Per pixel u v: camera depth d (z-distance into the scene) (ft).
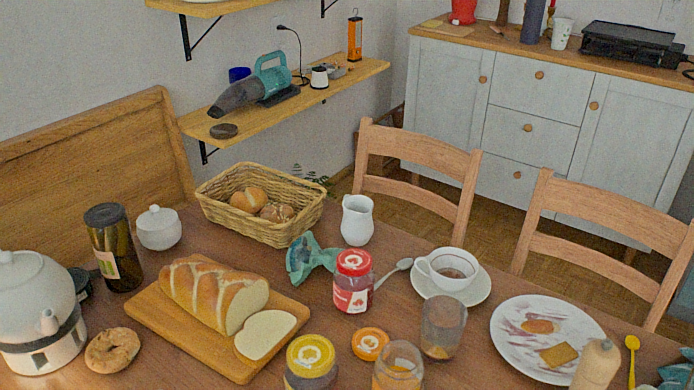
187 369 2.693
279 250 3.552
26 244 4.473
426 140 4.435
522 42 6.667
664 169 6.098
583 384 2.216
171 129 5.372
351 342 2.867
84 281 3.109
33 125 4.377
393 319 3.019
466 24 7.401
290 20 6.664
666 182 6.127
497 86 6.874
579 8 7.076
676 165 5.972
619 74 5.878
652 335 2.917
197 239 3.644
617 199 3.671
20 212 4.365
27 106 4.280
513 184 7.407
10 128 4.222
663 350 2.822
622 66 5.977
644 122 5.998
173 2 4.701
